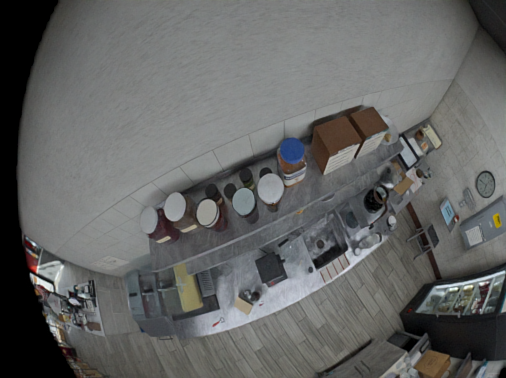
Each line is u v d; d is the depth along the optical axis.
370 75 0.641
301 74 0.511
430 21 0.446
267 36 0.367
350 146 0.641
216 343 1.631
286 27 0.366
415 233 2.312
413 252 2.174
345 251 1.469
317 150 0.714
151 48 0.239
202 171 0.642
